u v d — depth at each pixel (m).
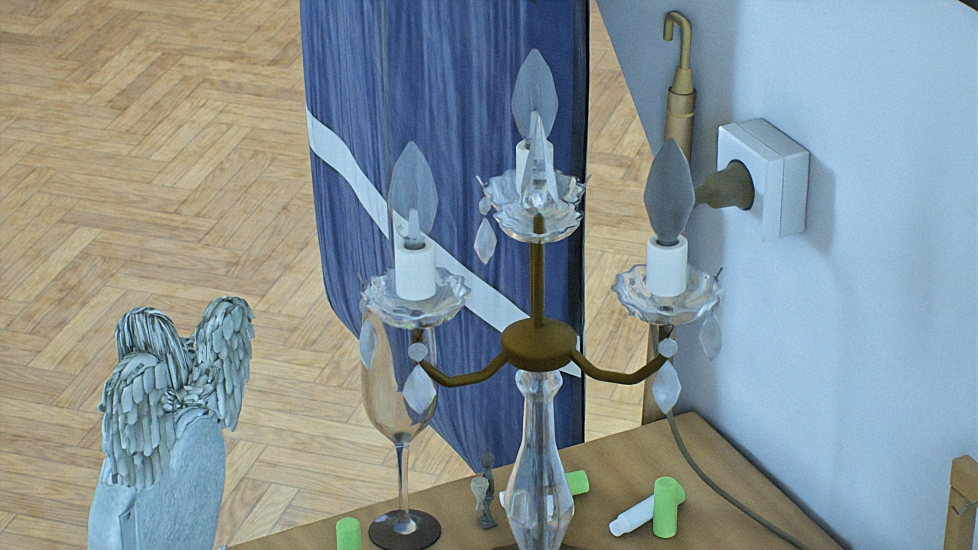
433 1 2.000
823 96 1.716
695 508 1.870
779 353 1.865
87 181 4.040
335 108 2.303
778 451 1.904
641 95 1.977
